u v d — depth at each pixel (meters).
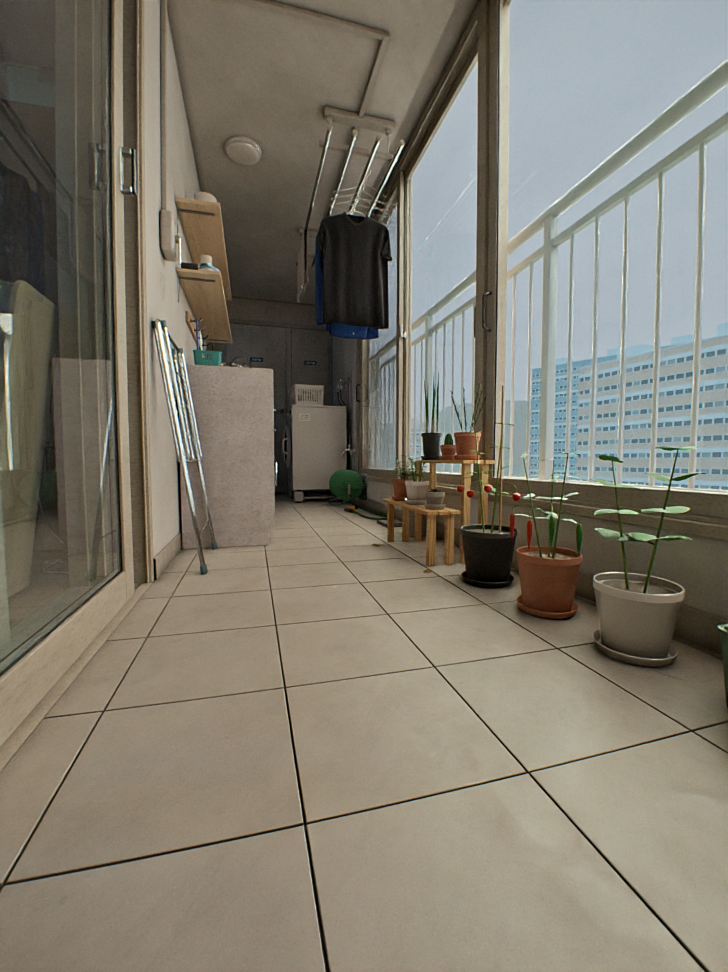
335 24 1.725
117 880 0.397
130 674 0.796
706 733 0.619
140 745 0.595
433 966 0.329
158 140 1.540
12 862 0.411
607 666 0.831
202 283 2.038
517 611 1.142
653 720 0.653
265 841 0.444
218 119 2.256
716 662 0.841
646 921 0.360
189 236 2.185
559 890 0.390
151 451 1.421
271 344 4.950
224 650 0.903
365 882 0.400
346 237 2.604
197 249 2.323
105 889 0.388
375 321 2.699
